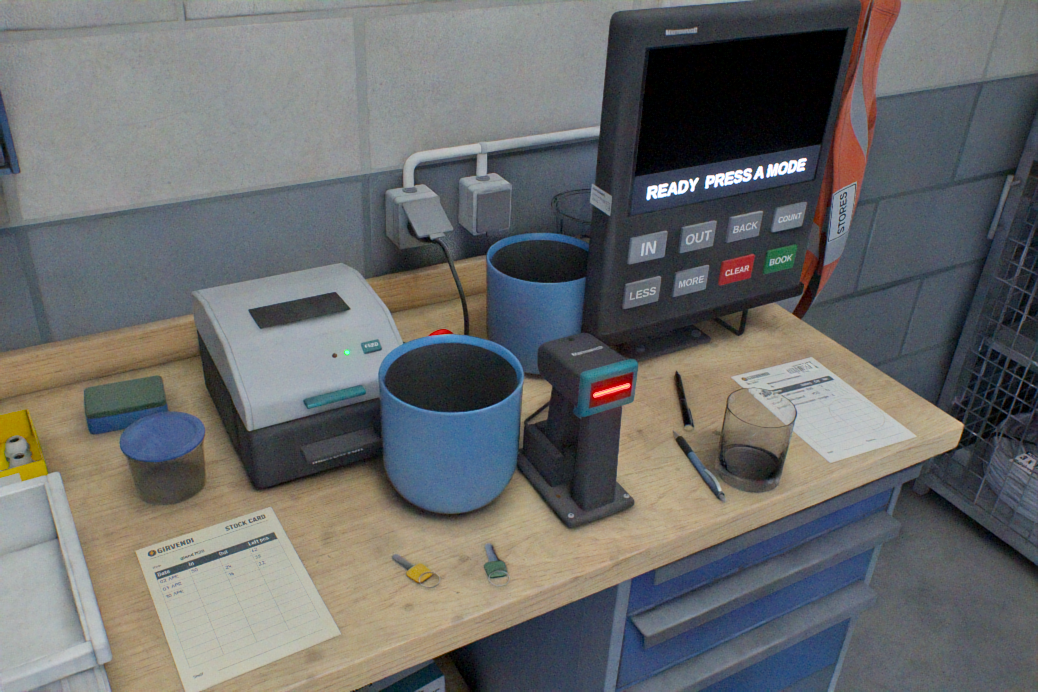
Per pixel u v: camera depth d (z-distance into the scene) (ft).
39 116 3.613
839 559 4.231
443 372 3.657
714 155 3.839
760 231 4.205
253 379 3.402
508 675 4.981
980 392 8.462
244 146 4.064
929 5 5.739
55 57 3.544
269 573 3.212
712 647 4.274
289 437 3.481
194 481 3.605
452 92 4.431
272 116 4.062
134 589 3.127
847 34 3.887
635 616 3.820
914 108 6.133
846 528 4.332
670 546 3.472
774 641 4.329
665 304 4.127
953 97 6.277
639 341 4.601
